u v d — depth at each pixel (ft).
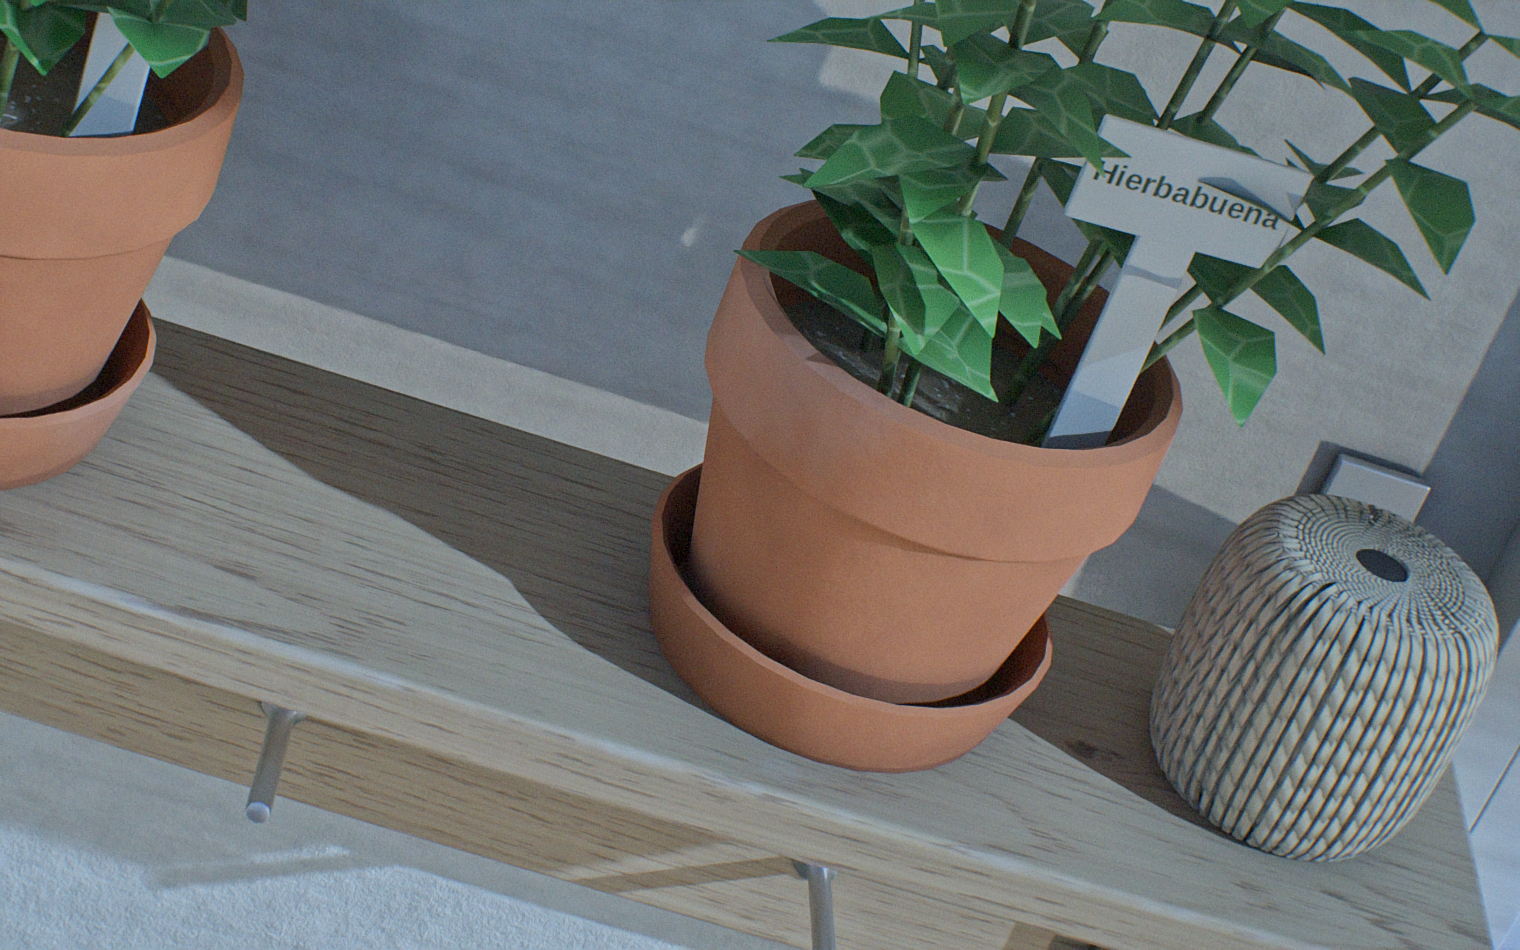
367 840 3.254
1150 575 3.026
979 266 2.199
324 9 2.799
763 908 3.130
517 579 2.619
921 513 2.375
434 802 3.094
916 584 2.431
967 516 2.373
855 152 2.210
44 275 2.377
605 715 2.504
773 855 3.096
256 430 2.682
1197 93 2.776
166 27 2.235
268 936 3.329
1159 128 2.475
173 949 3.348
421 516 2.652
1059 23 2.178
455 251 2.908
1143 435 2.428
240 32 2.815
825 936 2.942
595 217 2.881
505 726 2.470
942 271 2.171
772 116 2.818
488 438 2.780
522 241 2.898
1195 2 2.734
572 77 2.814
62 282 2.390
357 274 2.928
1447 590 2.581
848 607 2.459
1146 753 2.684
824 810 2.492
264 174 2.884
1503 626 2.921
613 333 2.939
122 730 3.080
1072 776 2.625
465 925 3.301
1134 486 2.437
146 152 2.339
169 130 2.361
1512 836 3.015
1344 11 2.415
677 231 2.882
